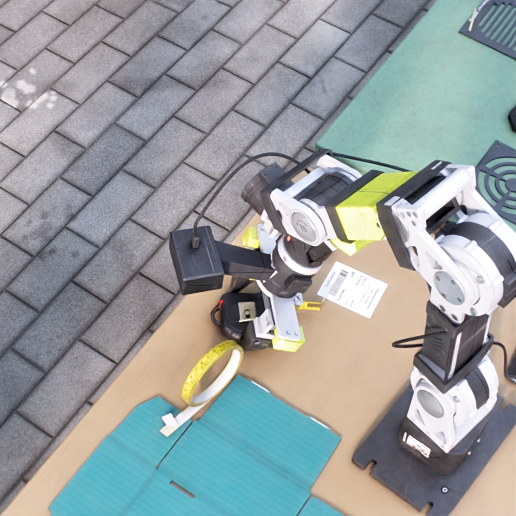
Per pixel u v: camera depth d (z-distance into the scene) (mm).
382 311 1266
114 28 2609
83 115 2423
